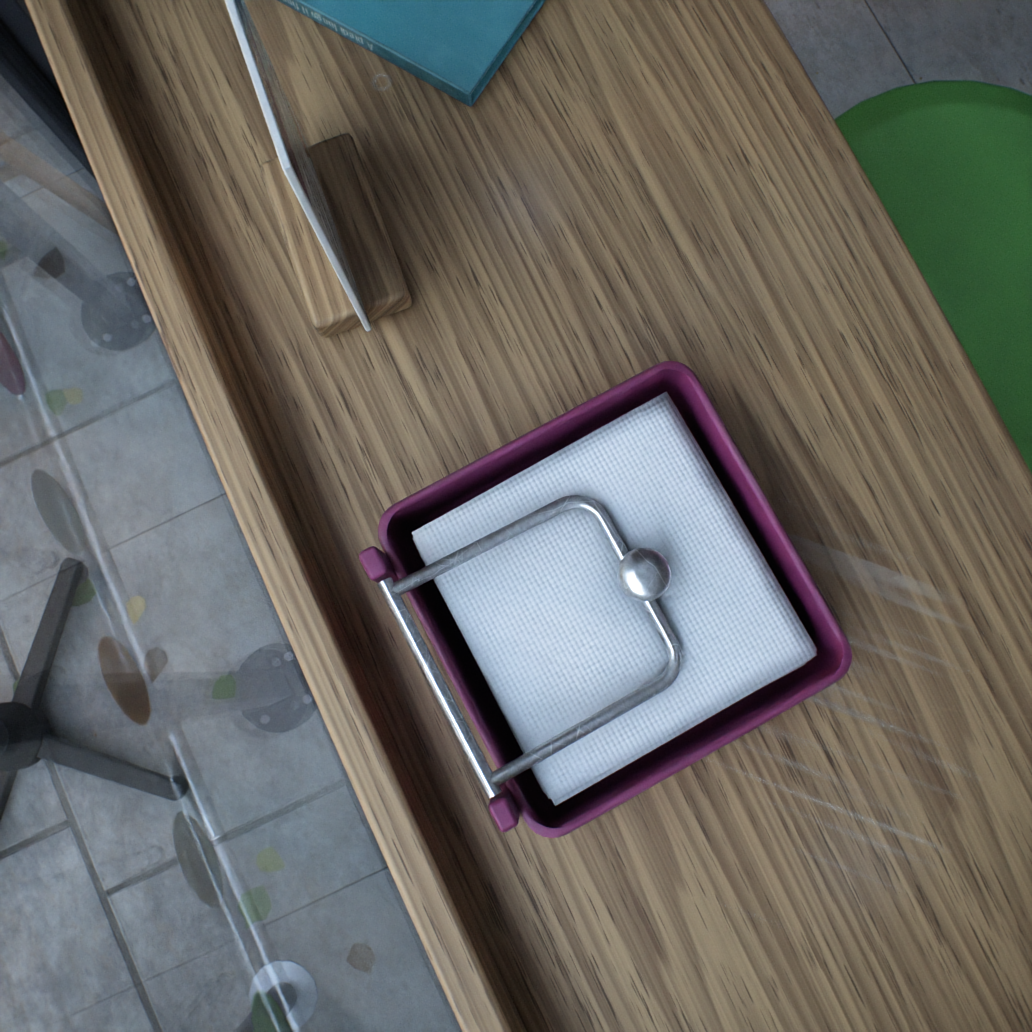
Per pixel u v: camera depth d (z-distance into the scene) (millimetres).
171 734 1466
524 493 408
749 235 461
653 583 381
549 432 408
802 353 452
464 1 466
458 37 464
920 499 442
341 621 433
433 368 454
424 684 433
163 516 1513
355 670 412
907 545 439
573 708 396
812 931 417
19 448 1531
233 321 458
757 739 428
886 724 428
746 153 467
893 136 777
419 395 452
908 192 771
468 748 372
